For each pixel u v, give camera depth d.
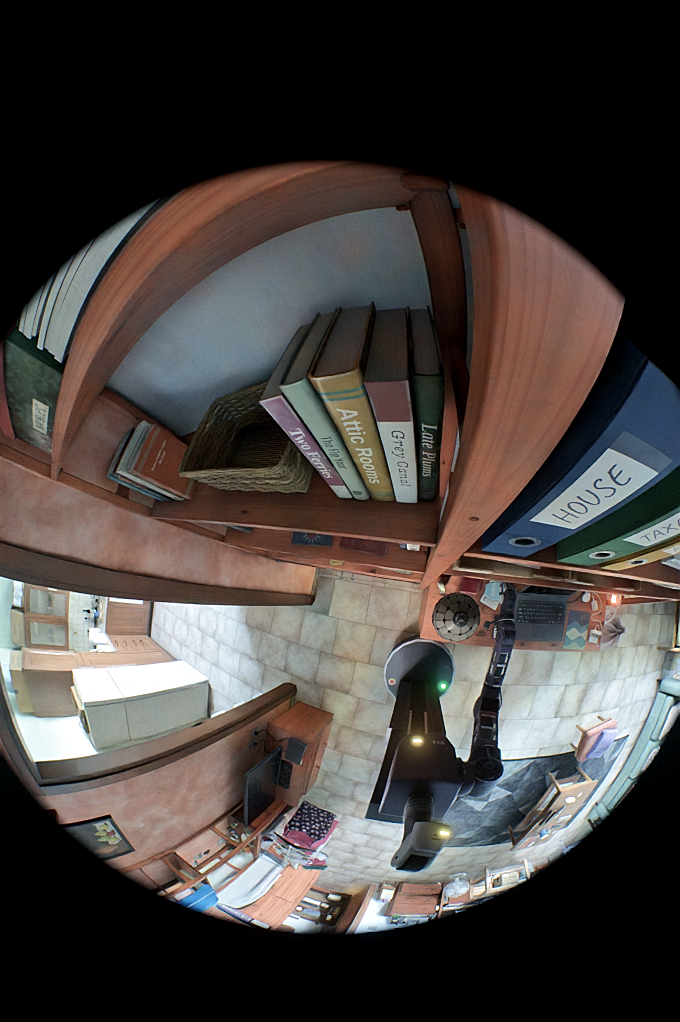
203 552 0.920
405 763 0.375
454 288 0.123
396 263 0.129
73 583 0.398
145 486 0.444
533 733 1.014
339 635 1.885
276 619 2.130
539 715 1.051
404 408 0.144
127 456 0.349
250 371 0.379
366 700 1.667
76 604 1.984
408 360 0.125
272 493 0.405
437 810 0.253
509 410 0.060
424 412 0.147
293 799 1.138
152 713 1.458
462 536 0.223
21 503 0.218
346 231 0.089
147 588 0.662
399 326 0.134
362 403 0.151
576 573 0.349
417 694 1.147
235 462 0.457
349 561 0.697
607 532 0.123
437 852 0.101
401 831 1.066
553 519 0.135
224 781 0.958
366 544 0.679
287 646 2.029
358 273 0.157
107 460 0.471
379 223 0.070
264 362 0.353
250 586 1.242
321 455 0.240
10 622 0.827
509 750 1.056
